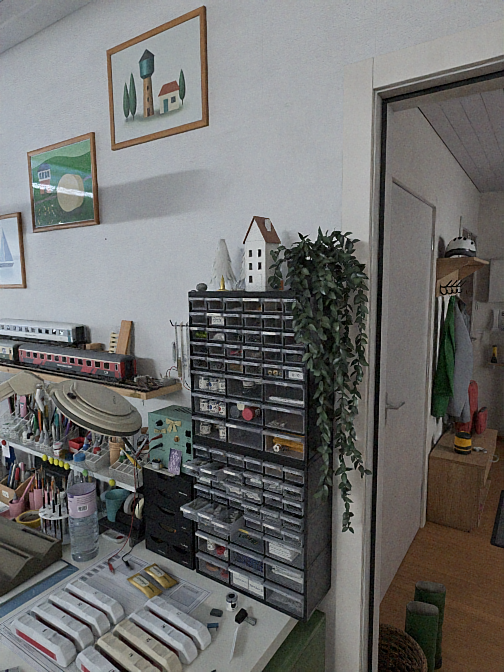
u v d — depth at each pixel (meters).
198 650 1.016
